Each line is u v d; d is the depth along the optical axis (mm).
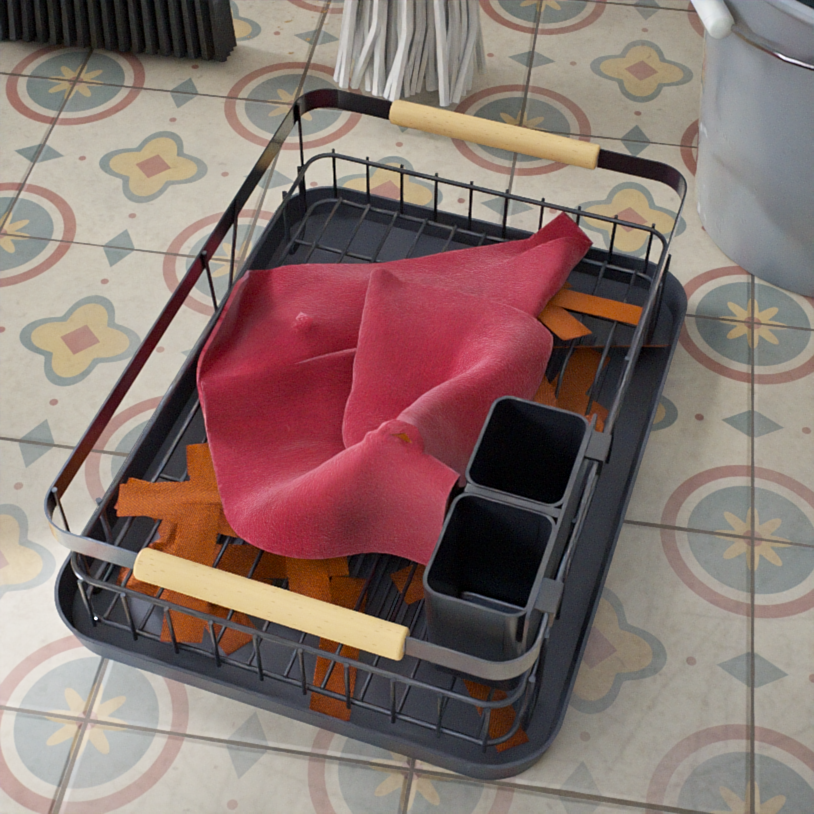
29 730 829
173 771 813
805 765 818
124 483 925
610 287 1066
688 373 1013
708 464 960
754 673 856
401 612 880
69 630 873
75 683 849
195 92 1220
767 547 916
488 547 810
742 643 870
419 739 824
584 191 1140
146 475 948
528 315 964
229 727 831
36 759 817
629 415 984
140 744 823
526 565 810
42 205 1125
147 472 949
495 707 761
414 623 872
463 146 1175
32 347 1025
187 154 1166
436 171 1154
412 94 1170
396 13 1138
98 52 1256
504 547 804
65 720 833
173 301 882
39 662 858
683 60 1254
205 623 872
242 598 739
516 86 1228
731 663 861
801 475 954
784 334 1039
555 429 832
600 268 1068
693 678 854
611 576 901
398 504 826
